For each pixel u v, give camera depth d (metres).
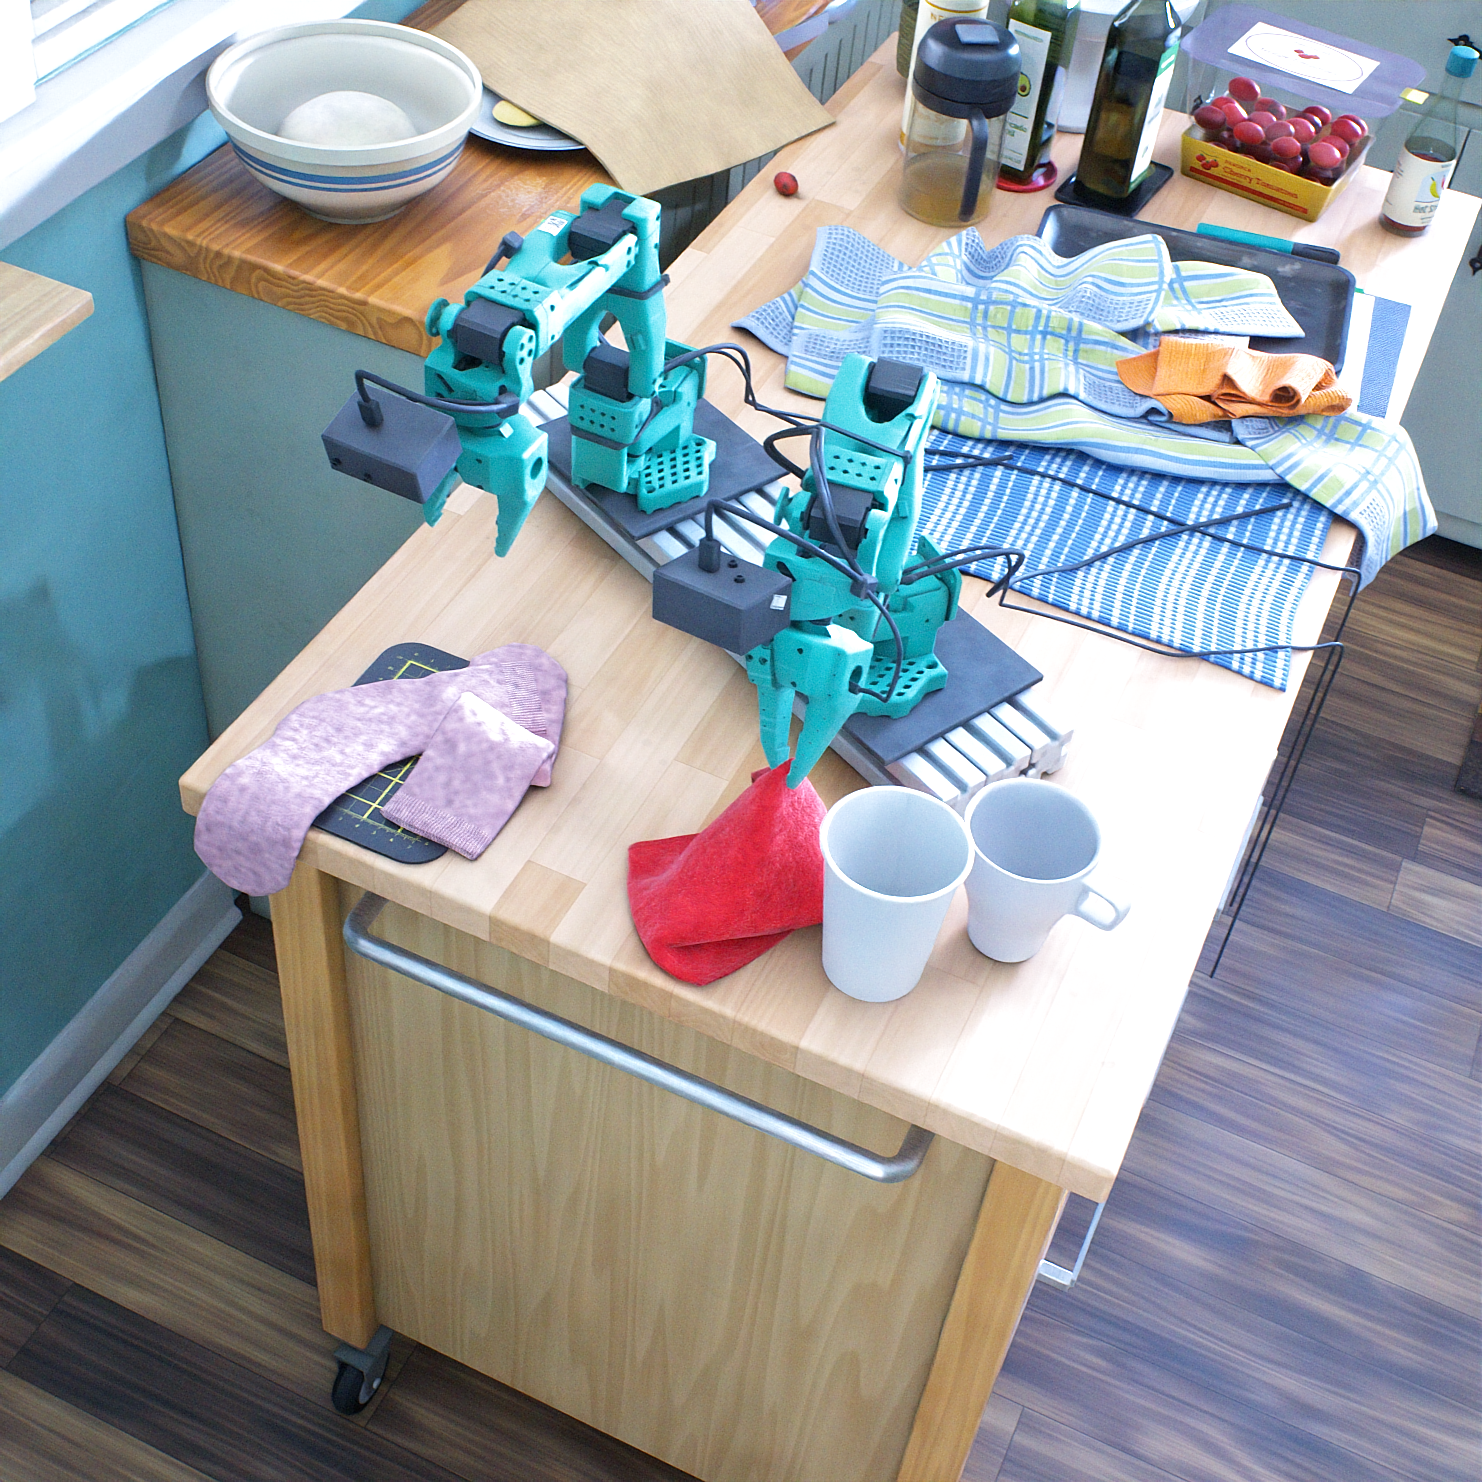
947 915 1.262
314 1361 1.962
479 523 1.498
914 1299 1.443
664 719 1.366
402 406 1.170
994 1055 1.187
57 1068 2.091
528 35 1.913
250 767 1.284
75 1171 2.088
